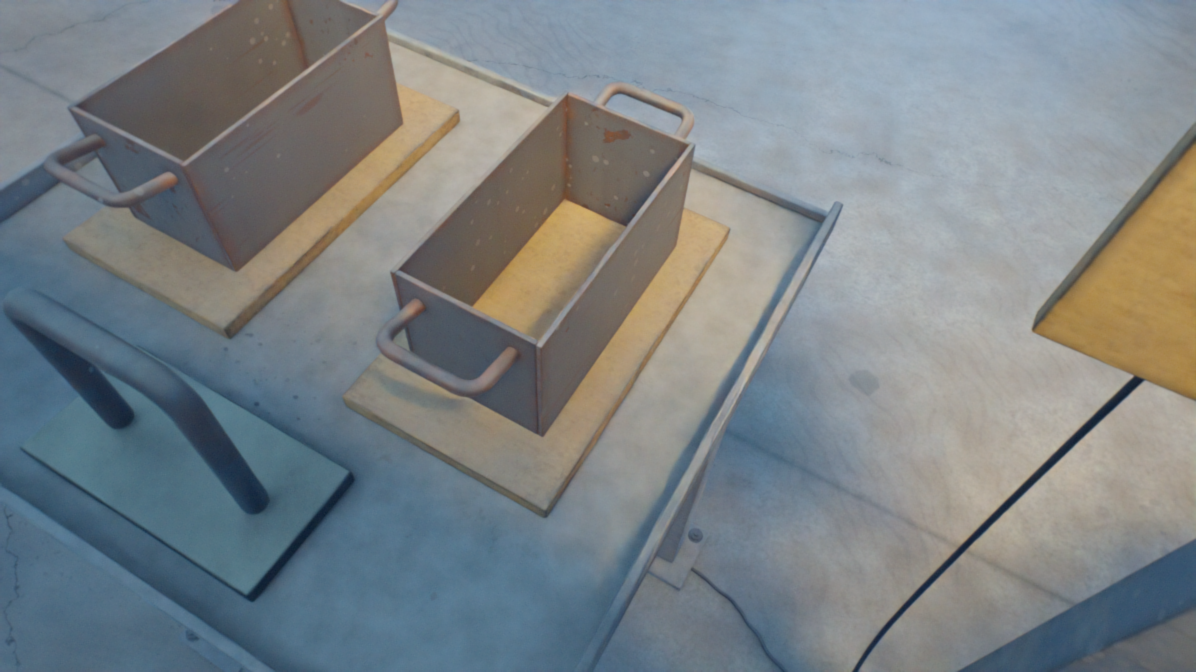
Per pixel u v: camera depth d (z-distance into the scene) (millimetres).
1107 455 1452
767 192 717
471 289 599
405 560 513
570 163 651
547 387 510
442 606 498
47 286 619
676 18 2161
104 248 625
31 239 645
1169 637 465
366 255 657
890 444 1438
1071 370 1559
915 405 1489
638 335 609
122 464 523
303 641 480
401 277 488
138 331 600
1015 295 1662
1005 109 2022
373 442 560
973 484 1401
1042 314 413
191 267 620
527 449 548
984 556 1325
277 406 571
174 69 614
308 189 652
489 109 772
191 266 620
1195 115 2054
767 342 601
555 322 475
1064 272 1709
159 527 501
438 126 731
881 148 1905
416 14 2098
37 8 2008
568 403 571
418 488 542
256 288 612
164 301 612
